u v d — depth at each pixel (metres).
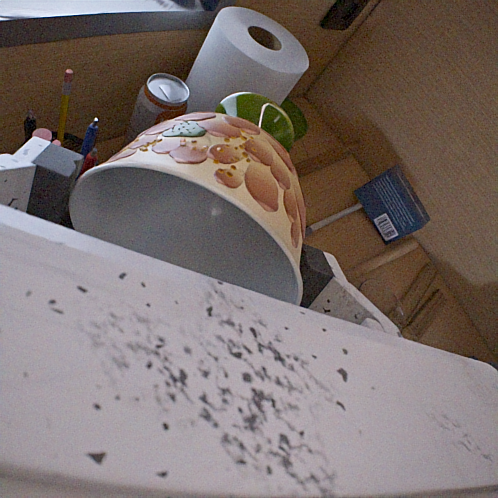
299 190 0.102
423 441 0.056
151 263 0.058
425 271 0.690
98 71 0.371
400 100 0.647
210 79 0.363
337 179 0.699
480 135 0.574
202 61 0.364
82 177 0.084
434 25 0.544
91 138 0.330
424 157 0.663
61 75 0.341
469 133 0.586
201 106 0.390
